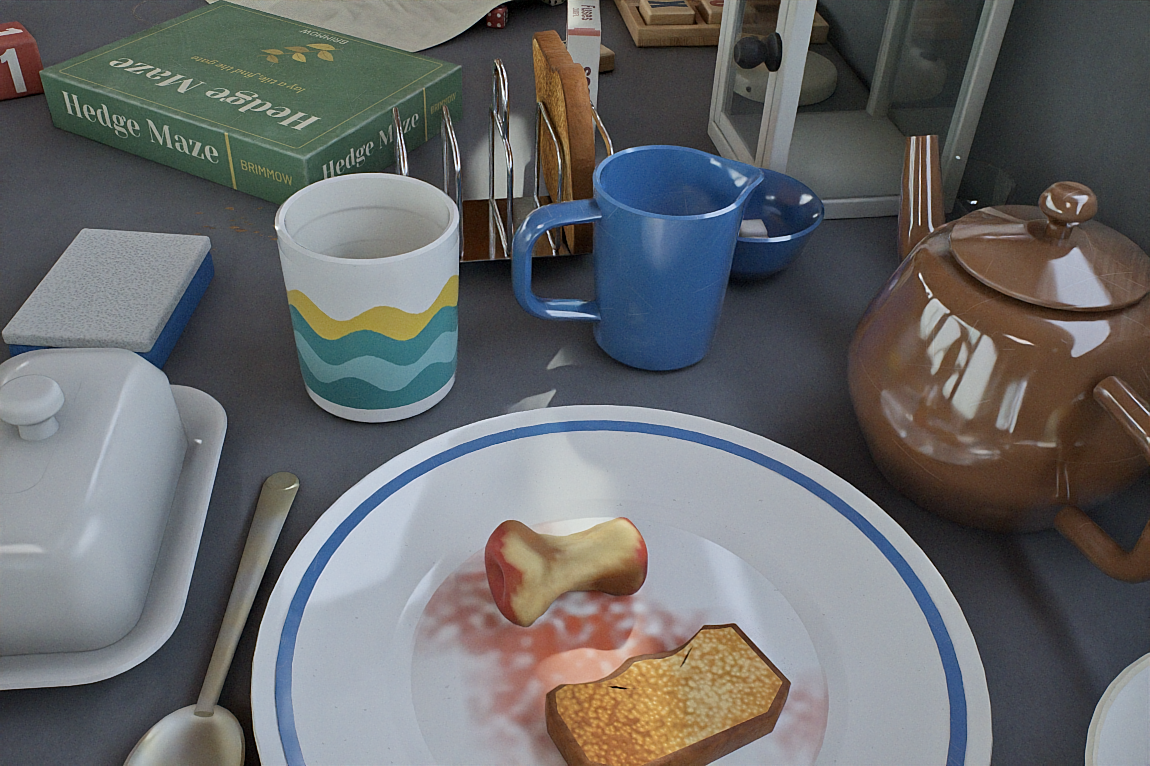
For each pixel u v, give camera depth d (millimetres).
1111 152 588
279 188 686
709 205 575
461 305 617
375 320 491
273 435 525
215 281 625
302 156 663
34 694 408
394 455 517
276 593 419
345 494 461
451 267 505
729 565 463
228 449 516
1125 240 465
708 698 397
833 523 468
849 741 395
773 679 404
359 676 404
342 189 532
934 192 556
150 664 420
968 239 461
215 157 699
